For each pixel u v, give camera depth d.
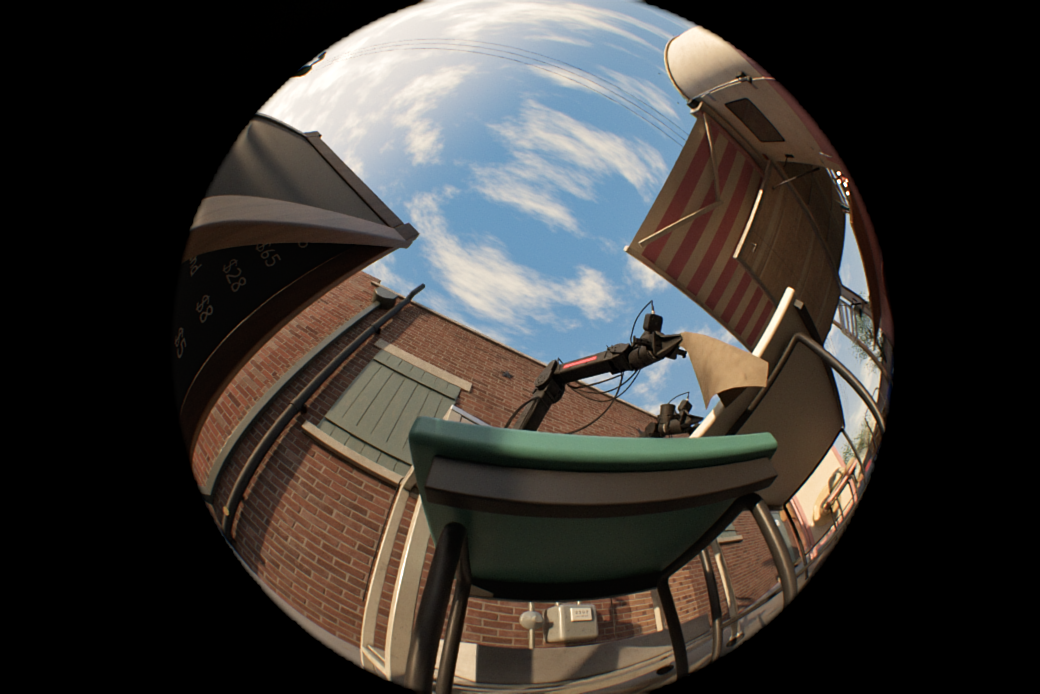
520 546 0.236
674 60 0.910
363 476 1.580
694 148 1.334
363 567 1.018
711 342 0.476
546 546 0.236
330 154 0.409
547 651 0.246
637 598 1.534
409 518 1.519
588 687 0.127
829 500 0.546
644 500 0.162
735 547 2.440
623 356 0.797
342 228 0.235
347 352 2.325
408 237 0.509
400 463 1.848
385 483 1.647
